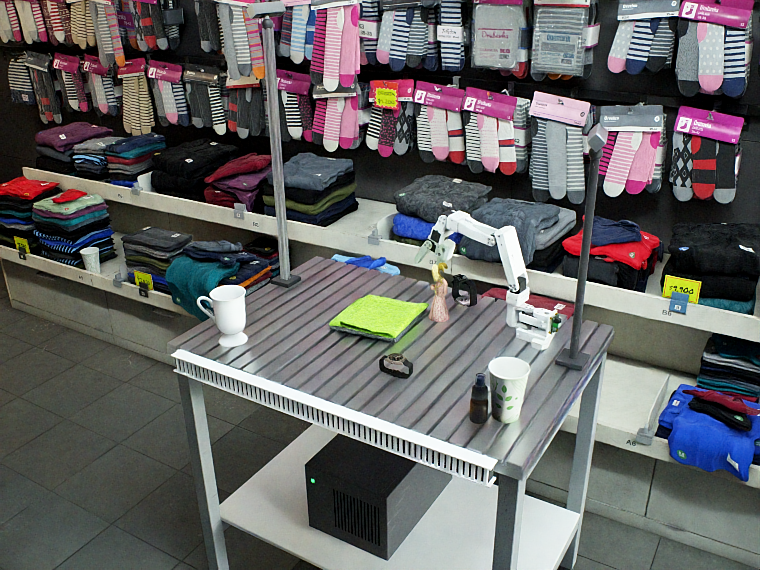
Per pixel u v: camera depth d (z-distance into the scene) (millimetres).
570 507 1956
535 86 2555
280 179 1864
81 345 3278
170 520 2267
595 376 1767
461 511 1965
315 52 2678
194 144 3224
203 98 3164
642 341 2428
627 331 2442
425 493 1928
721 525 2055
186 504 2333
